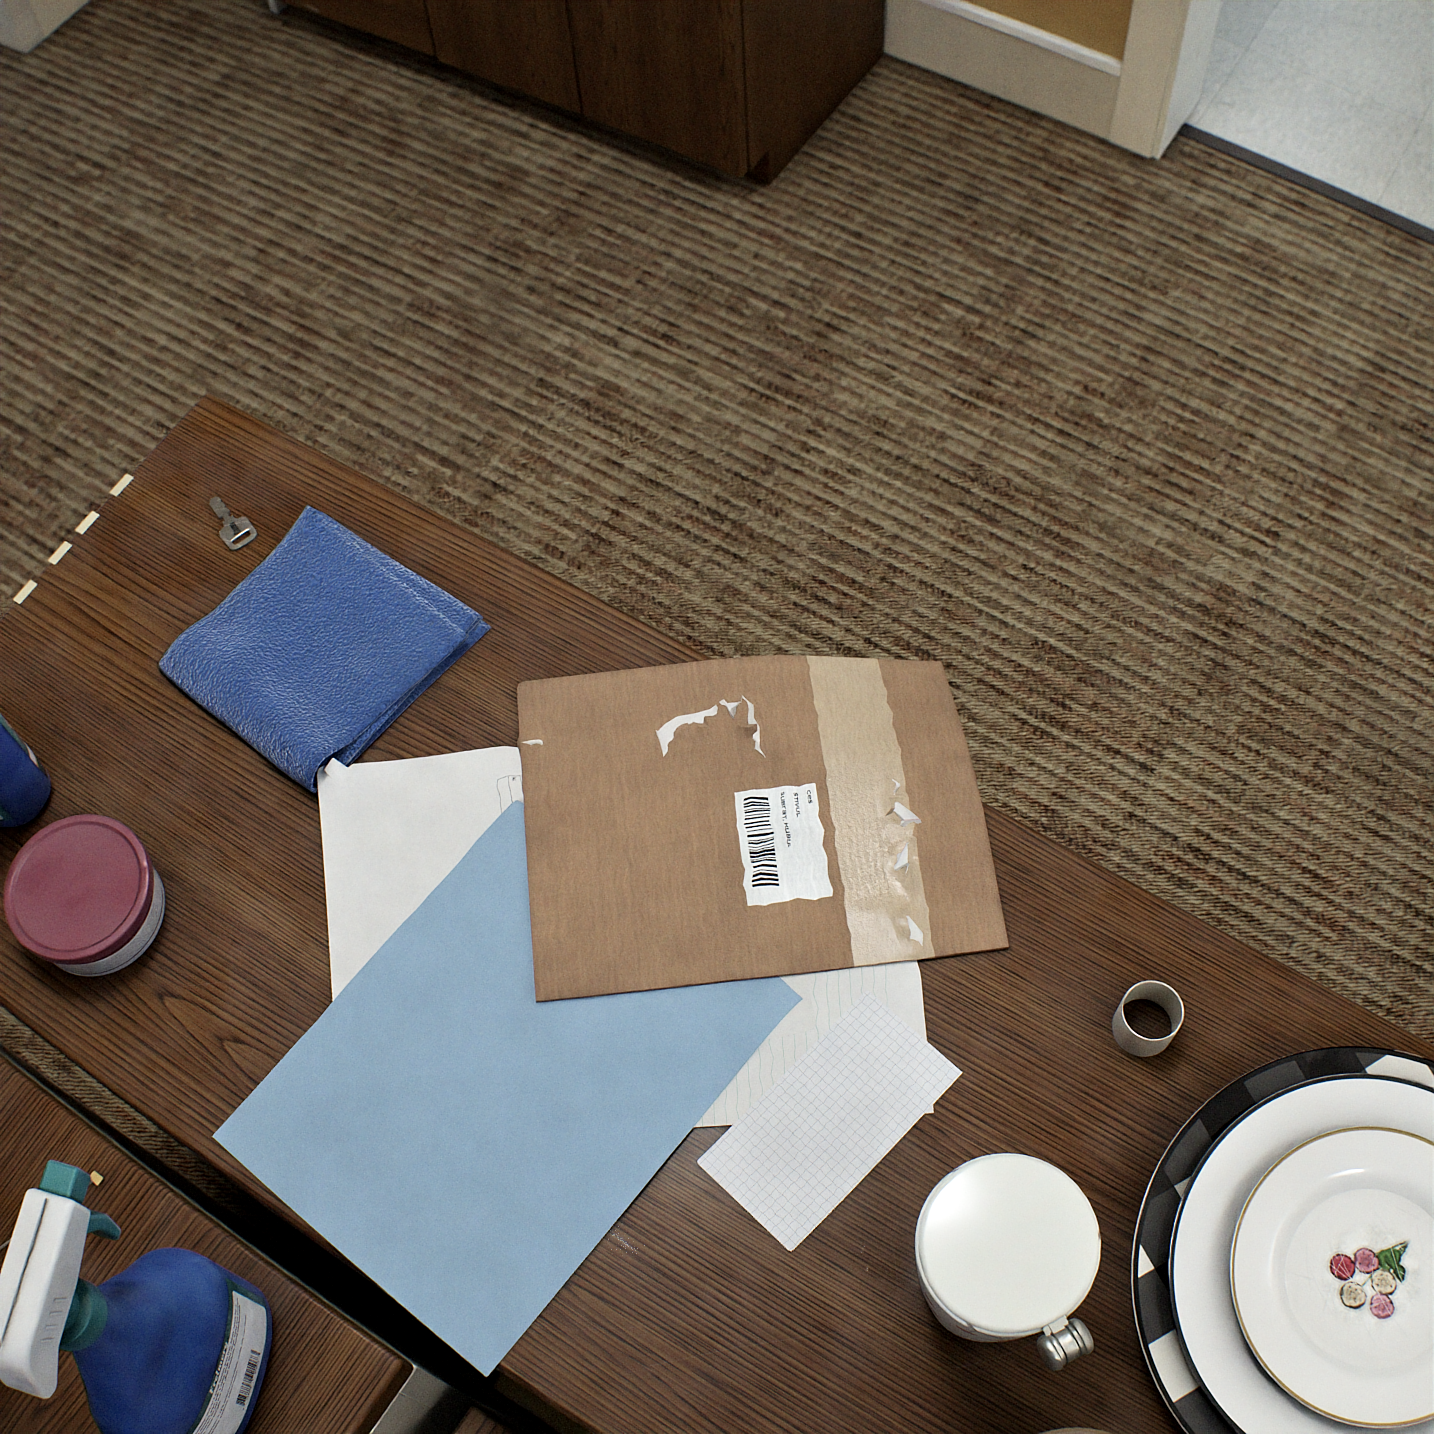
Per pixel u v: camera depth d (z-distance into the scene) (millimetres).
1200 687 2003
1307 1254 858
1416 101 2481
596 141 2507
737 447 2210
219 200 2500
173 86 2644
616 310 2337
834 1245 905
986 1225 770
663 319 2324
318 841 1040
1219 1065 939
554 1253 909
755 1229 912
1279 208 2375
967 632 2057
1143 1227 876
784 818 1025
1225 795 1933
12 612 1137
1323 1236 862
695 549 2137
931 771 1036
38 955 969
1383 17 2582
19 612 1136
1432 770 1931
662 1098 948
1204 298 2296
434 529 1147
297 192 2495
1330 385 2213
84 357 2363
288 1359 889
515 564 1130
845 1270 898
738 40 2137
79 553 1157
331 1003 986
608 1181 926
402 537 1146
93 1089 1836
